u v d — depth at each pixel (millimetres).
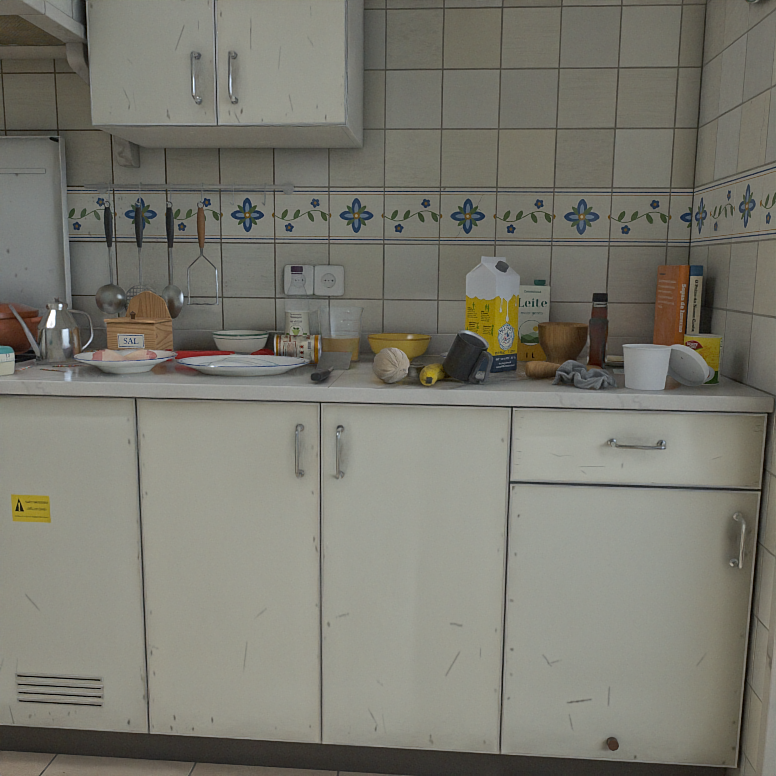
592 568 1537
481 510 1537
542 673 1579
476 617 1572
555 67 1948
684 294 1788
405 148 2006
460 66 1964
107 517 1603
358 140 1898
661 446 1452
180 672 1643
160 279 2109
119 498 1594
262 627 1613
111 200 2087
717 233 1786
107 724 1676
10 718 1692
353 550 1571
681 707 1567
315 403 1531
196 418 1555
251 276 2088
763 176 1532
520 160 1988
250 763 1735
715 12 1832
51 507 1609
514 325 1768
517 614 1564
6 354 1614
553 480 1516
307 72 1673
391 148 2009
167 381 1557
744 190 1627
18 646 1664
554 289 2030
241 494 1572
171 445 1568
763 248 1523
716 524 1504
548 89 1956
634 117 1950
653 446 1452
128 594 1625
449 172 2006
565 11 1925
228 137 1861
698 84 1926
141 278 2036
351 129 1762
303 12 1655
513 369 1784
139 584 1620
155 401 1557
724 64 1763
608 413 1488
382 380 1565
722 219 1755
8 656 1670
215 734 1659
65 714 1680
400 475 1540
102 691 1665
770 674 1432
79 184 2088
